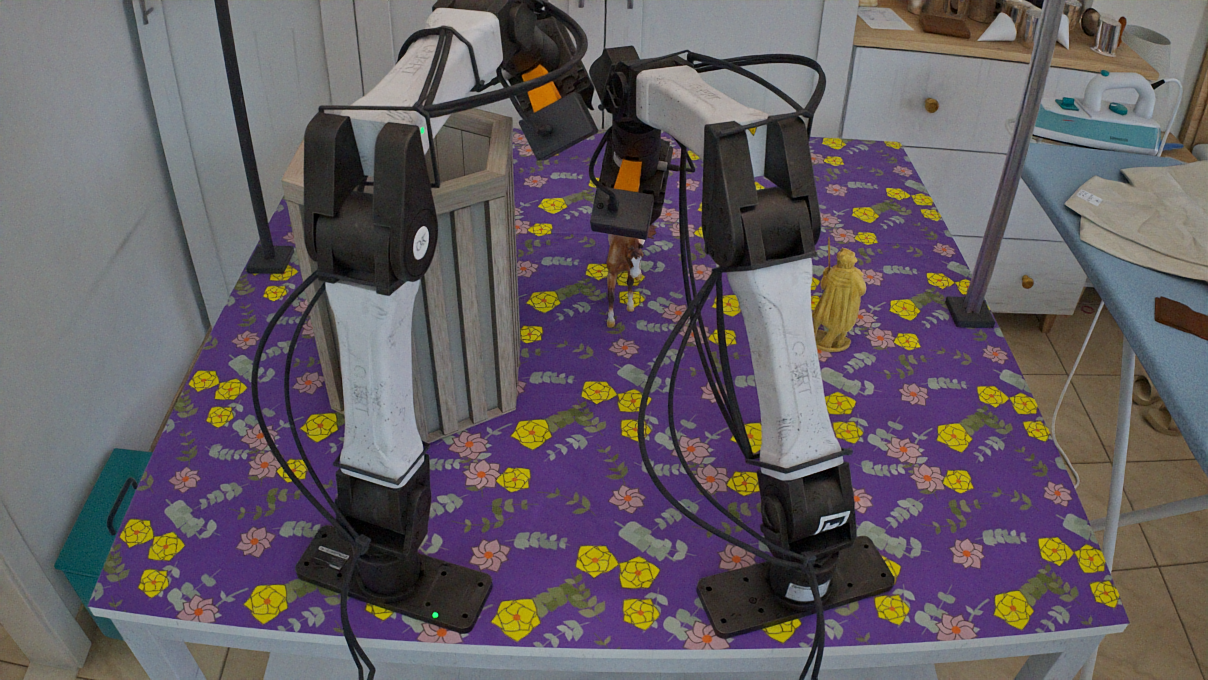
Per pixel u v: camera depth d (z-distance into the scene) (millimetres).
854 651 848
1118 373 2312
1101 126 1449
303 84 1825
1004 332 2449
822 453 811
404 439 798
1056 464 1028
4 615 1437
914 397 1123
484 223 932
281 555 915
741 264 797
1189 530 1863
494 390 1076
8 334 1380
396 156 649
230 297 1266
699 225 1428
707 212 811
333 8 1712
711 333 1218
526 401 1110
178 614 846
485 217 927
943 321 1247
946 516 969
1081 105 1475
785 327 794
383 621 858
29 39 1369
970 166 2074
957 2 1977
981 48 1878
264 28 1743
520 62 893
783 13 1715
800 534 811
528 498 989
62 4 1462
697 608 879
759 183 1537
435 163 693
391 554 830
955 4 1982
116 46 1695
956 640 843
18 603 1402
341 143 670
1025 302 2324
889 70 1932
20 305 1416
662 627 861
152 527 933
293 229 926
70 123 1548
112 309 1767
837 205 1487
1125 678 1571
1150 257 1168
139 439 1895
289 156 1934
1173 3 2184
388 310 711
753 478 1016
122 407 1816
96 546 1518
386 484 794
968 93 1955
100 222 1699
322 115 672
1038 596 878
